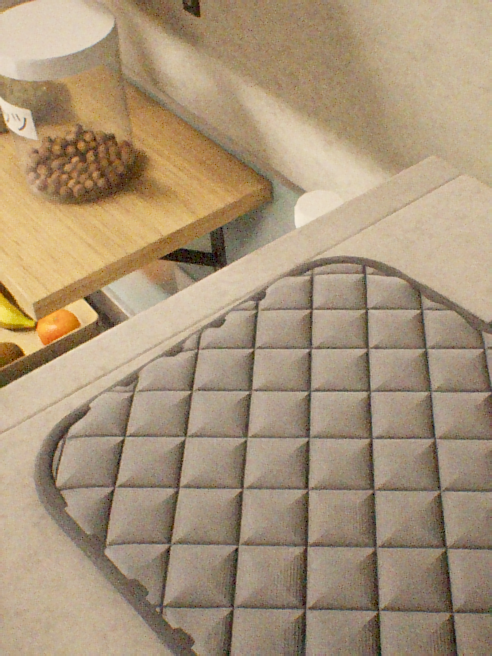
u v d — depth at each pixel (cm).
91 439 36.0
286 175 80.9
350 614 30.2
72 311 142.4
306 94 72.9
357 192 73.5
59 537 34.3
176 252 94.8
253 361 38.5
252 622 30.2
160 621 30.6
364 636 29.7
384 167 69.2
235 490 33.9
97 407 37.3
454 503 33.0
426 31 59.1
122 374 39.9
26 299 74.1
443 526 32.4
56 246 78.3
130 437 36.0
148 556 32.2
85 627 31.6
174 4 82.7
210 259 98.6
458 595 30.5
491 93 57.1
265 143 81.3
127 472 34.8
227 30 77.7
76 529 33.3
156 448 35.5
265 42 74.1
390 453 34.8
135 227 79.6
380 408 36.3
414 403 36.4
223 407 36.8
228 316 40.7
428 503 33.1
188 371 38.3
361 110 68.2
